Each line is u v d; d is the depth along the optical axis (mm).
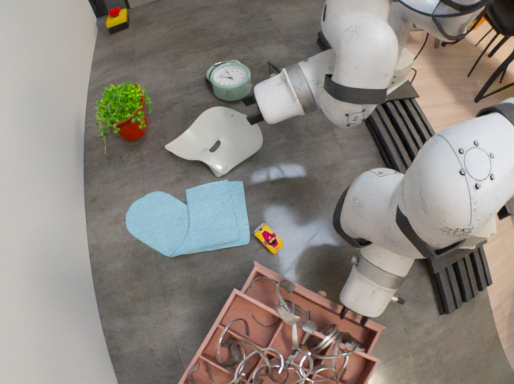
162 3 838
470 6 249
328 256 546
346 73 316
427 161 175
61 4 522
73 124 585
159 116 654
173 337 495
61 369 311
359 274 392
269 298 496
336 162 612
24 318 278
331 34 311
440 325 491
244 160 613
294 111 417
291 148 623
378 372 467
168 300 518
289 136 633
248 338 435
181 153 591
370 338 451
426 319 498
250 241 556
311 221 569
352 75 313
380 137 599
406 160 570
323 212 575
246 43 738
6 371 226
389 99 618
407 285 524
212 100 668
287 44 737
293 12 797
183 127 642
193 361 392
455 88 1640
